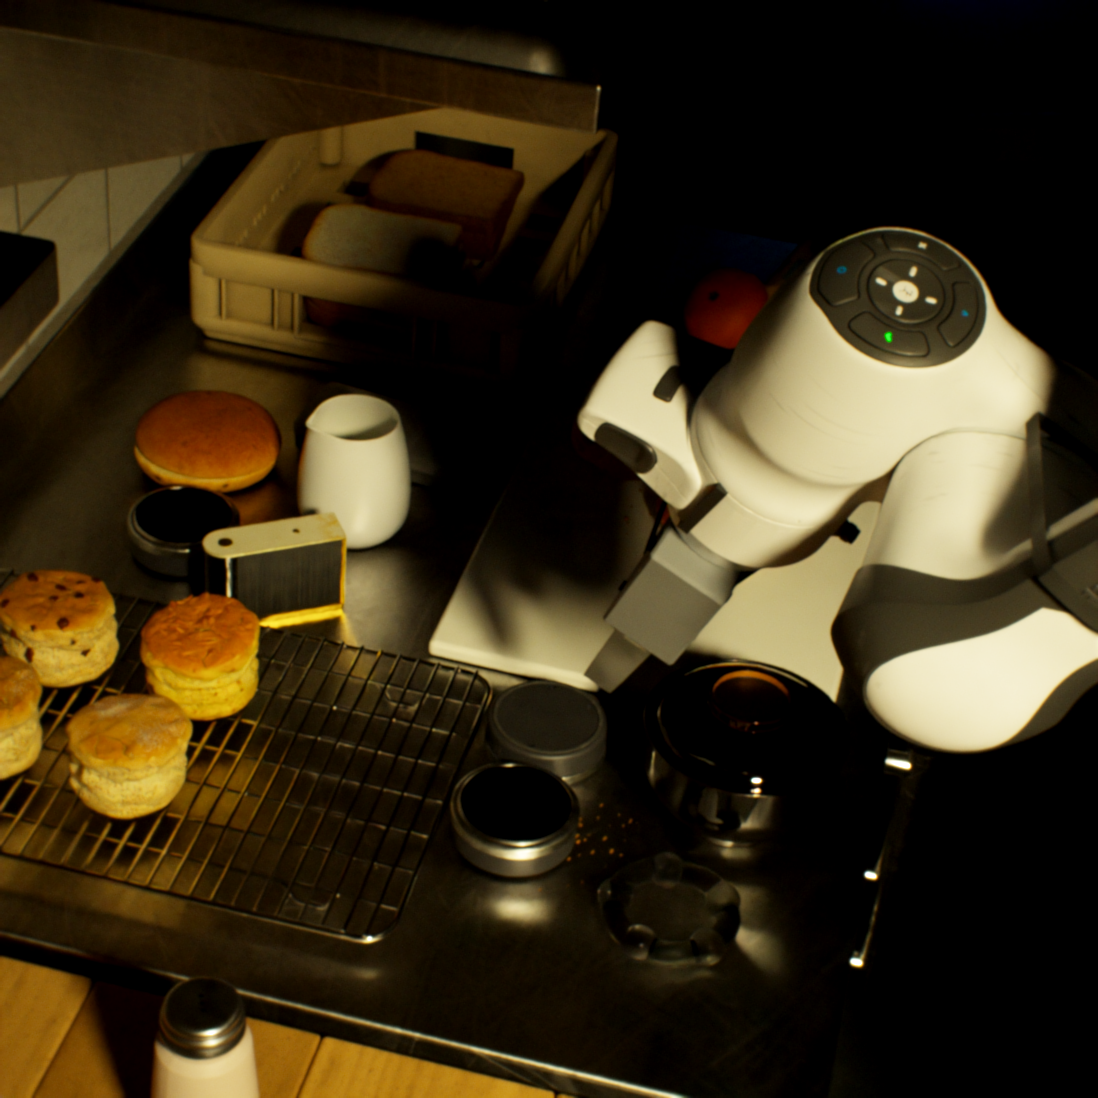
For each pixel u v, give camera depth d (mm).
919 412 885
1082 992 2216
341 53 1189
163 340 1678
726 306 1699
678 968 1199
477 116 1860
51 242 862
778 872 1266
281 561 1388
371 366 1663
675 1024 1166
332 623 1417
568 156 1862
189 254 1788
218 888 1195
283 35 1191
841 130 2495
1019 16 2470
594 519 1513
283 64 1201
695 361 1007
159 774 1223
